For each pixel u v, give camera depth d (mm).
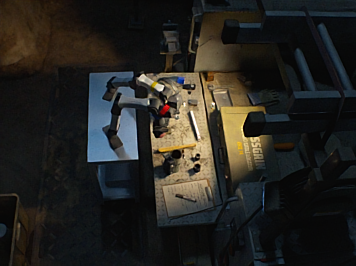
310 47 2820
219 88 2859
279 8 2509
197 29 2655
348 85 1070
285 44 1331
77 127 3557
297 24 1222
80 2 4554
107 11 4498
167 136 2587
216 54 2790
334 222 1697
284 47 1322
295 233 1654
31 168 3296
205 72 2932
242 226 1667
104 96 2759
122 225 3081
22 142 3431
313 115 1066
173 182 2403
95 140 2562
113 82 2640
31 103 3677
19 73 3801
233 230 1798
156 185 2382
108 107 2721
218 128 2635
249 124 1036
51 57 4027
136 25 4343
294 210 1208
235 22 1240
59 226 3031
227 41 1284
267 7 1437
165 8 4609
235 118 2530
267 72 2992
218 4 2476
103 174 3151
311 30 1164
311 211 1437
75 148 3437
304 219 1520
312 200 1151
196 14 2635
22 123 3542
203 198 2353
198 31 2646
